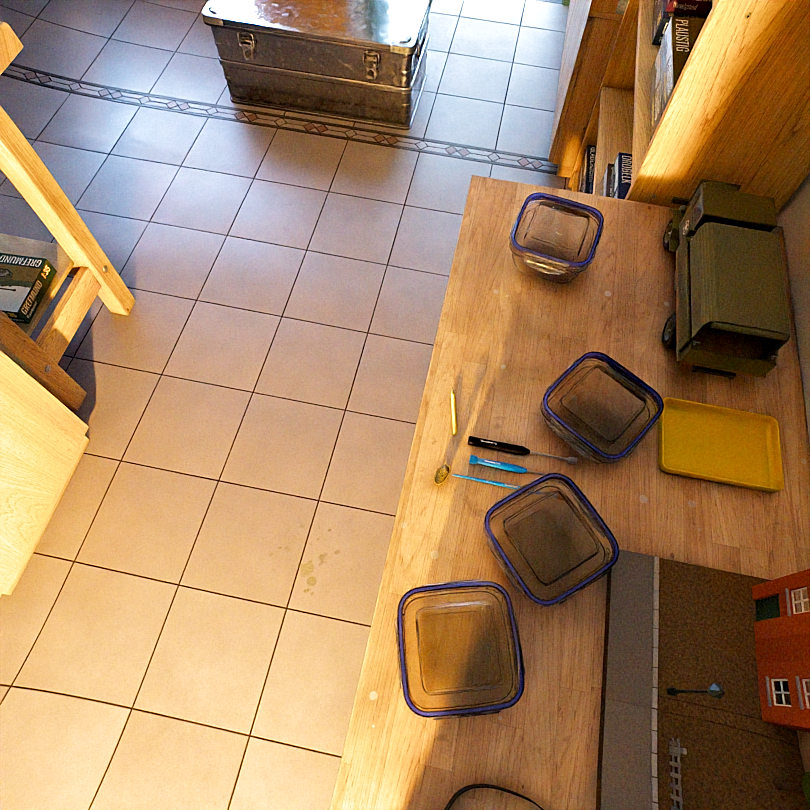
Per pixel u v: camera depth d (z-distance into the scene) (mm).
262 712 1398
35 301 1599
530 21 2769
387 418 1775
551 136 2288
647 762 706
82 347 1853
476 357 992
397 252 2081
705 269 891
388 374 1846
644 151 1234
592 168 1982
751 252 902
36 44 2531
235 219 2126
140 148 2281
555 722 741
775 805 697
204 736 1371
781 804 698
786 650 710
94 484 1646
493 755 721
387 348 1892
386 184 2235
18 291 1568
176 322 1909
